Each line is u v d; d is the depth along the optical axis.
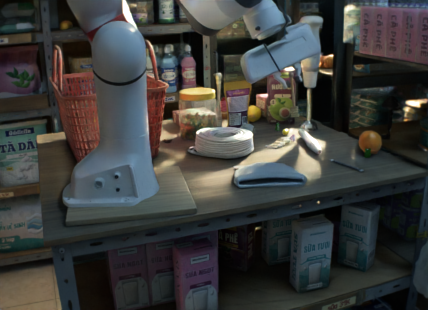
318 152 1.356
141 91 1.009
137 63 0.925
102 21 1.002
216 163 1.323
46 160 1.382
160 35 2.889
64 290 0.972
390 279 1.318
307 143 1.421
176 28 2.537
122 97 0.987
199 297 1.160
